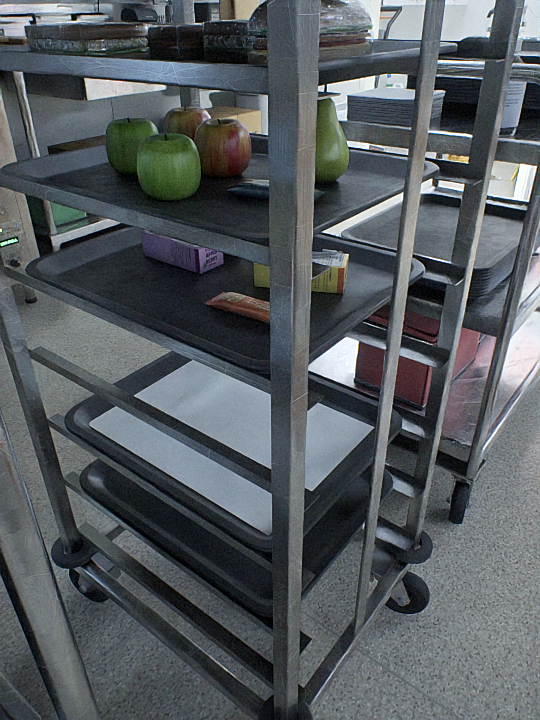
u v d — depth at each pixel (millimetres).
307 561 847
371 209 3354
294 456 519
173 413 944
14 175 669
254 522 743
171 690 1008
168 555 837
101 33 592
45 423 901
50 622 318
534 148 910
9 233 2121
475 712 971
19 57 554
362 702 987
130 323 633
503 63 624
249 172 746
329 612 1134
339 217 526
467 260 746
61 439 1597
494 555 1246
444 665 1040
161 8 2941
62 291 698
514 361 1569
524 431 1605
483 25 4598
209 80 424
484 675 1024
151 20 2810
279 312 446
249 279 771
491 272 1140
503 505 1370
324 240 848
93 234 3037
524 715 966
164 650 1070
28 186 644
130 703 990
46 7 2623
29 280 740
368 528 795
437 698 991
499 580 1192
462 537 1289
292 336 449
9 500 268
